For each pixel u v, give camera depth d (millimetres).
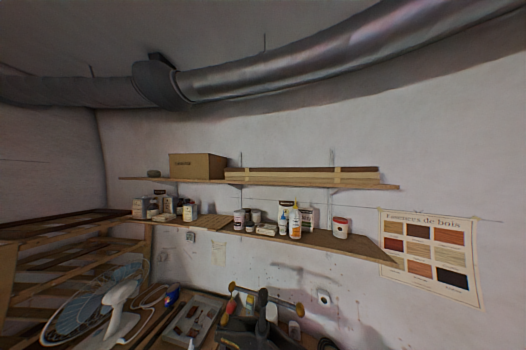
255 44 657
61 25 746
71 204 1244
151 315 985
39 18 745
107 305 916
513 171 624
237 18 577
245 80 618
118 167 1324
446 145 656
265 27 597
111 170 1348
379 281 753
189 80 683
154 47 732
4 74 1084
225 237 1035
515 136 620
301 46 522
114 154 1324
